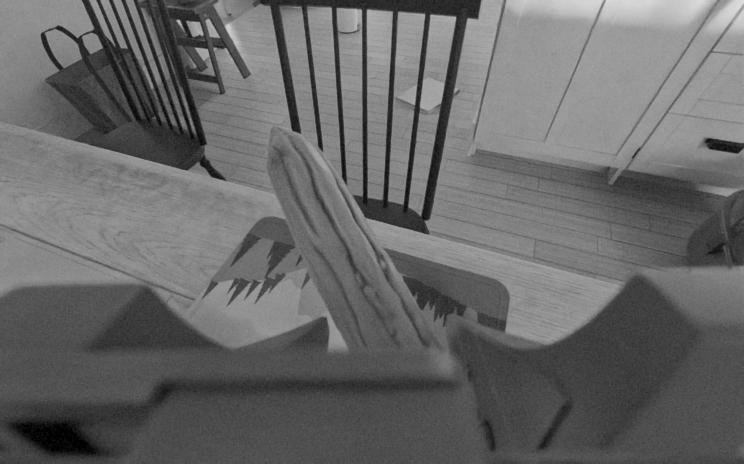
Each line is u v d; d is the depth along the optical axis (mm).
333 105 2015
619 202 1428
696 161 1286
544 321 326
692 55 1048
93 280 376
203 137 1044
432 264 371
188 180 481
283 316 339
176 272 381
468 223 1388
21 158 531
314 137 1816
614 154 1377
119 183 483
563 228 1354
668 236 1305
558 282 353
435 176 739
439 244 391
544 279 356
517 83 1309
